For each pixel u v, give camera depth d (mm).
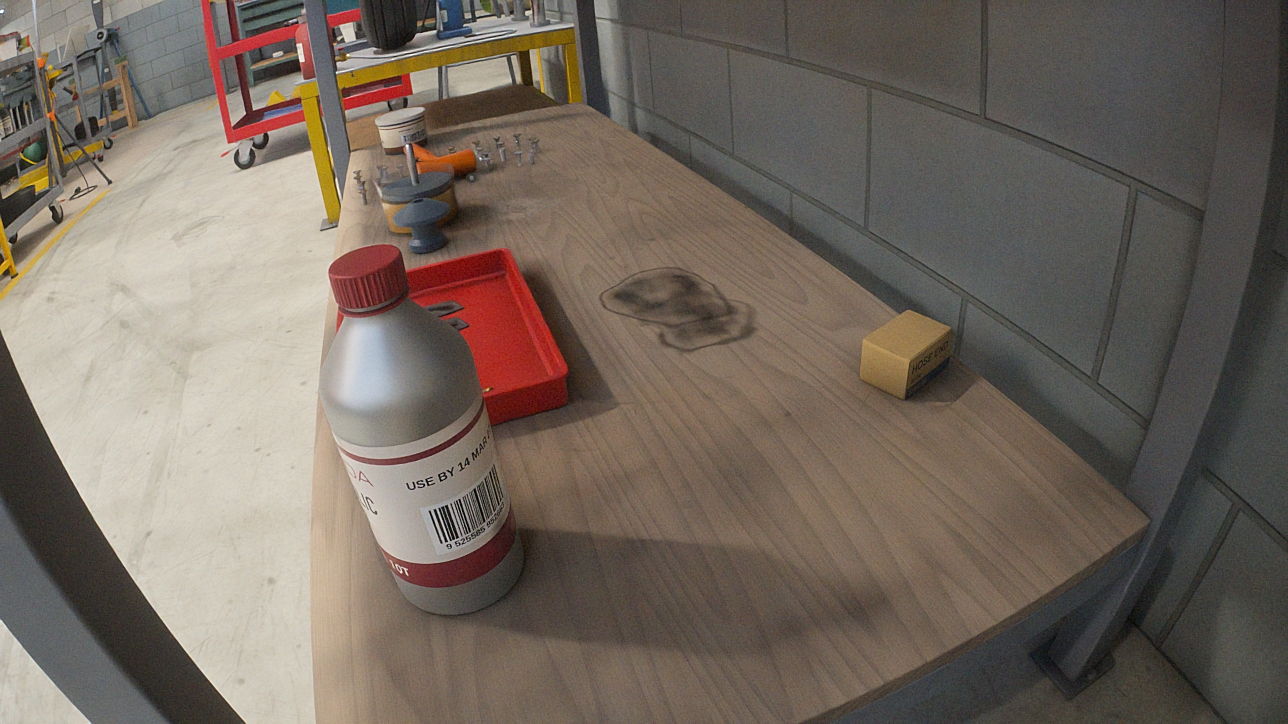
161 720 194
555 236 955
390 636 415
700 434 572
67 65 3821
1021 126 608
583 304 779
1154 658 524
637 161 1222
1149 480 424
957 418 555
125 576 206
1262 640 393
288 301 1402
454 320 762
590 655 399
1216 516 457
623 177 1150
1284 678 357
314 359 1178
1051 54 538
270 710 580
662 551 468
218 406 1071
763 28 1031
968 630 379
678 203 1024
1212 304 345
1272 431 389
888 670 366
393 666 394
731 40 1143
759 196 1211
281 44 6317
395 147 1454
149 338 1331
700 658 391
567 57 1798
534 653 402
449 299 812
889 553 443
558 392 607
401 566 407
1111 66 476
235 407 1064
